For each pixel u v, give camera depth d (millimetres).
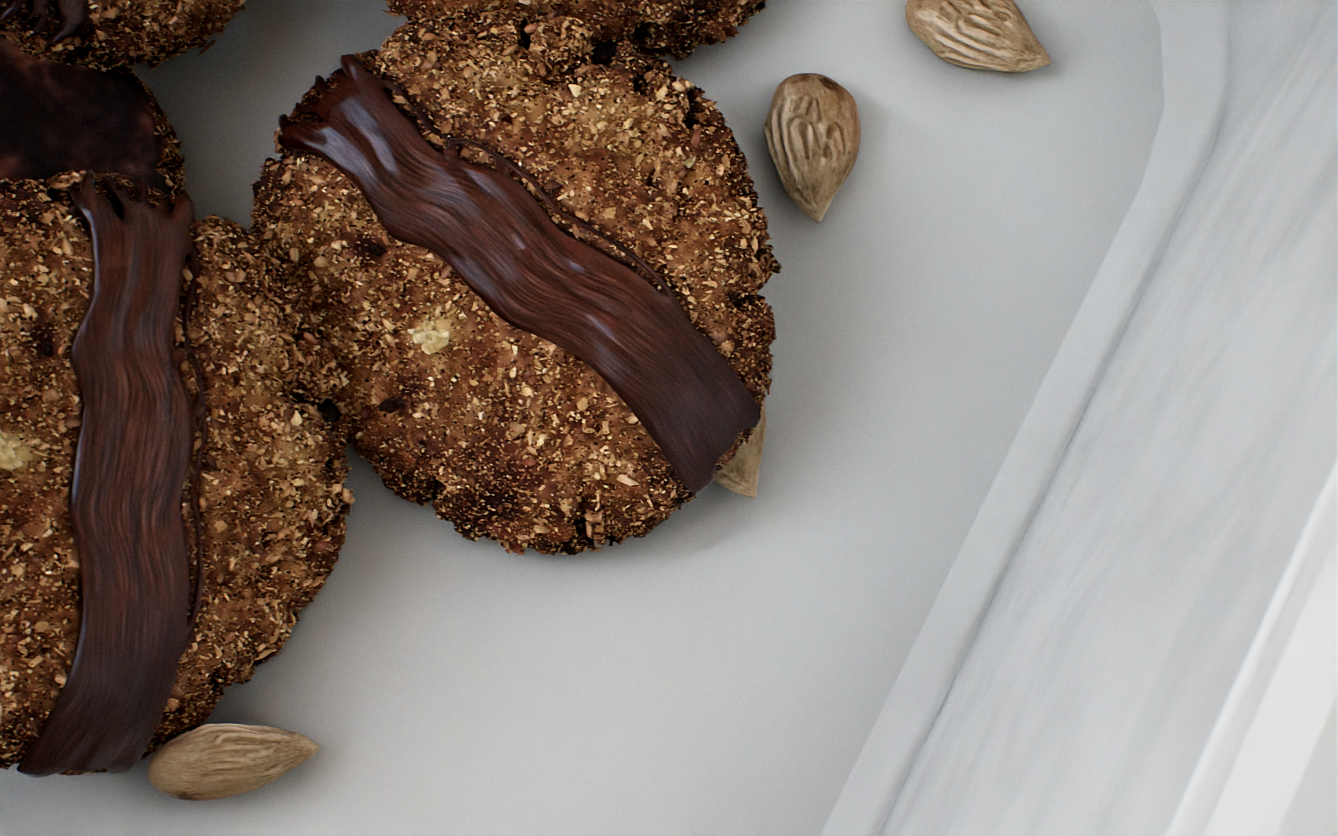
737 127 411
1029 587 352
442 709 383
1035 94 415
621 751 383
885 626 390
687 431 376
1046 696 291
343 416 384
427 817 378
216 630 365
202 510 363
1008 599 367
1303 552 207
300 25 411
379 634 385
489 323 378
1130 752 230
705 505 393
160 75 408
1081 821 236
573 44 383
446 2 389
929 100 414
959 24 408
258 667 383
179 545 360
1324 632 204
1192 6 419
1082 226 409
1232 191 358
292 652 384
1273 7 395
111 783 377
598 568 390
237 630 368
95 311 353
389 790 379
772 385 399
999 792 289
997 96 414
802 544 393
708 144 380
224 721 381
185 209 361
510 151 379
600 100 378
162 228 359
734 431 379
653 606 389
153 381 357
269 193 386
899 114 413
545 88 380
